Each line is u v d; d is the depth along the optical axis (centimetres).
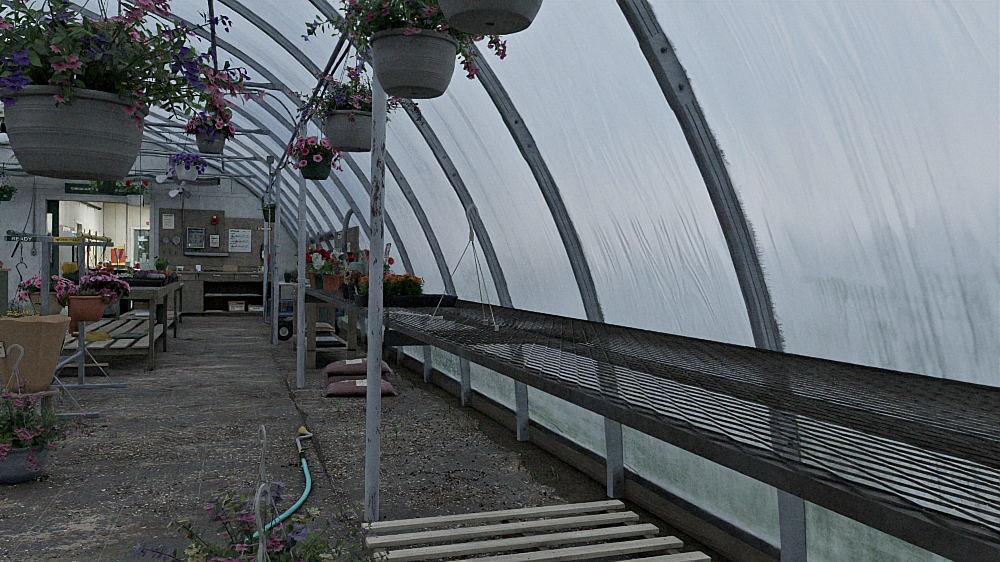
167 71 185.2
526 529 287.2
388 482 381.6
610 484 361.1
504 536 304.4
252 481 379.0
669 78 224.9
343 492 362.3
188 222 1538.1
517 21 182.7
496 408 535.0
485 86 337.2
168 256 1527.5
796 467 91.0
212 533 305.5
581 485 380.2
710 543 297.0
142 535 301.8
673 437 115.7
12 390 469.1
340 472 397.6
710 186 234.3
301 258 664.4
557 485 380.4
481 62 333.2
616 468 360.1
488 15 178.7
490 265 465.9
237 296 1571.5
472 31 191.1
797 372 178.9
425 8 241.6
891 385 161.4
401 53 247.5
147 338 821.8
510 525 288.9
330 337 883.2
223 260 1561.9
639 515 335.2
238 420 524.3
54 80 155.3
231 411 555.4
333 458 426.2
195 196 1543.0
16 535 299.2
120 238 2514.2
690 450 111.4
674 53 225.3
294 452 438.6
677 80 225.8
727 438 108.7
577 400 147.7
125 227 2518.2
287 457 427.0
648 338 258.7
